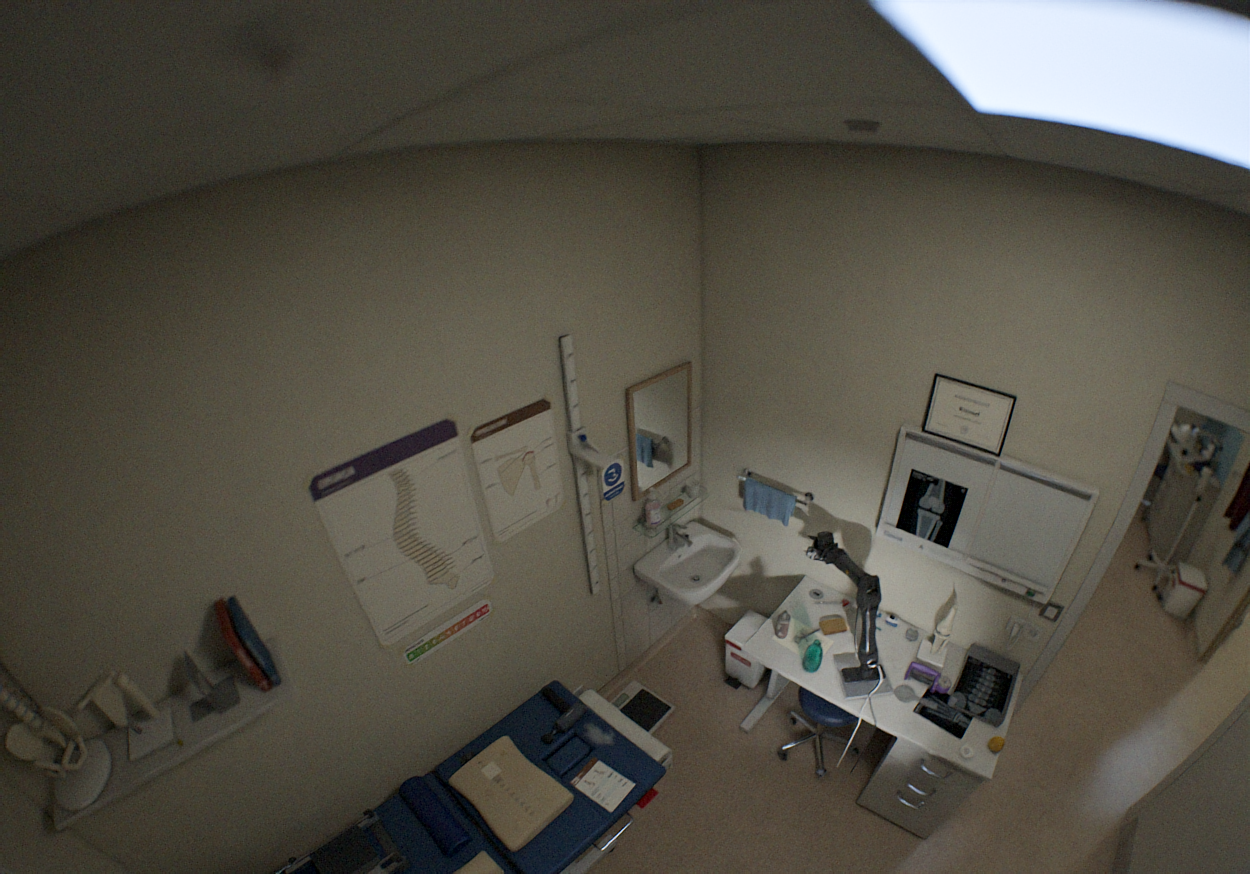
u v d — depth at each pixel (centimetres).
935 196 145.0
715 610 317.3
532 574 204.8
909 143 134.2
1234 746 96.3
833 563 205.5
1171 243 95.4
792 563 257.0
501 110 81.1
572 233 167.1
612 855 195.0
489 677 203.4
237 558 113.6
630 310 200.2
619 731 207.6
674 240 205.9
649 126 126.3
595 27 39.1
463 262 141.4
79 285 66.8
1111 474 133.6
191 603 104.8
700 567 271.0
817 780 221.4
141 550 91.8
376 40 32.8
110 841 82.5
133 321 79.4
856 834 192.3
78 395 72.8
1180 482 285.0
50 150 23.3
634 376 214.3
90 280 68.6
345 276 116.8
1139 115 36.9
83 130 23.9
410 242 127.1
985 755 152.2
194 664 101.4
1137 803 152.0
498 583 192.0
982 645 192.7
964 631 197.6
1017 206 127.3
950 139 108.2
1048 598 158.9
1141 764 176.0
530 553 200.4
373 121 69.0
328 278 113.6
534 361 173.4
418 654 170.9
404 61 40.8
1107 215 107.5
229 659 116.0
